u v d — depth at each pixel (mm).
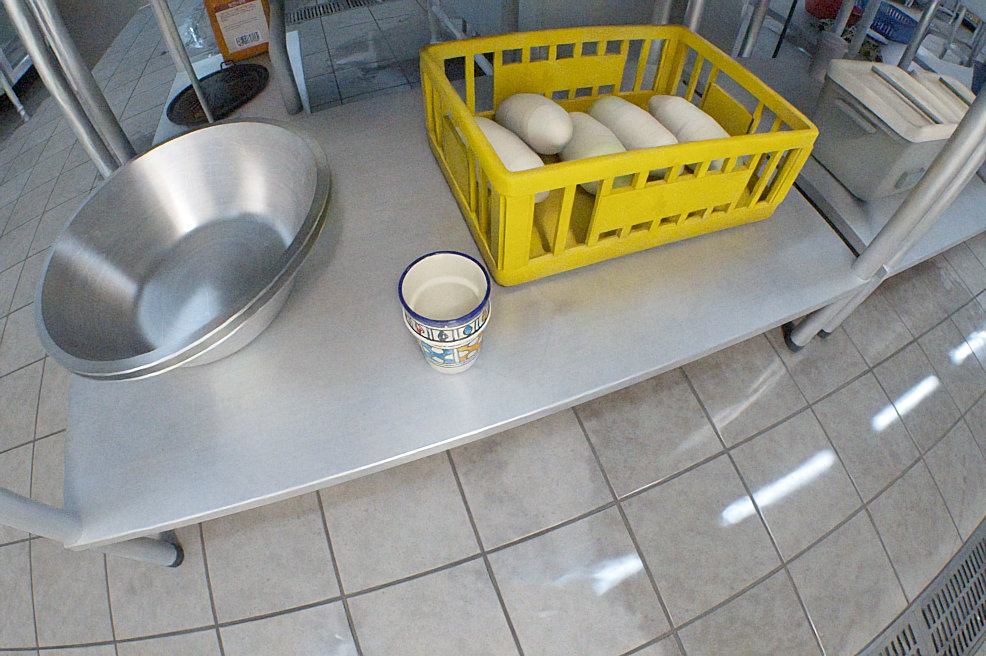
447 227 602
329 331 520
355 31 1460
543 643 533
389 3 1618
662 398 714
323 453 445
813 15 1322
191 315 513
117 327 473
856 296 660
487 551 599
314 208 435
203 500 415
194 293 530
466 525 616
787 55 1169
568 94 699
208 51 1488
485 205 506
